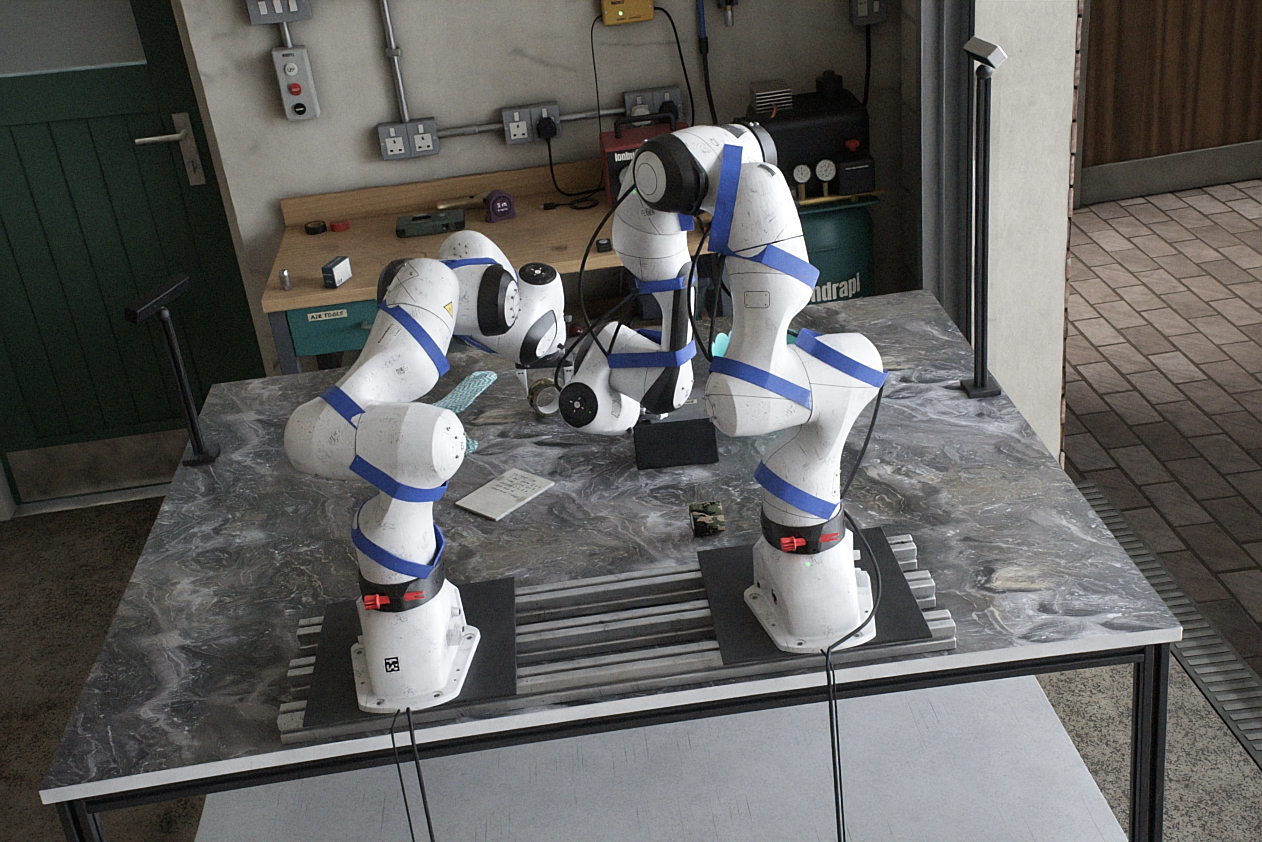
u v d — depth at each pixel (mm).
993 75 3266
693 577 2240
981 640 2093
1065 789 2523
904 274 4119
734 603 2155
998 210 3403
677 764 2674
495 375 3071
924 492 2469
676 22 3763
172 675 2239
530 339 2573
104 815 3104
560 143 3868
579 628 2152
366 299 3413
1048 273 3484
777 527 2067
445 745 2087
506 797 2648
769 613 2106
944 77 3291
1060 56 3263
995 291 3491
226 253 4089
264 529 2605
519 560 2416
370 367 2012
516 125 3794
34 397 4234
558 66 3781
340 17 3682
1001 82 3274
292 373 3497
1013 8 3207
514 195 3882
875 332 3066
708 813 2554
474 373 3084
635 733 2764
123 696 2206
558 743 2763
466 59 3753
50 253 4059
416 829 2603
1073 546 2280
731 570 2234
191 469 2846
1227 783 2834
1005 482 2470
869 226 3733
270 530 2599
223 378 4260
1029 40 3241
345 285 3429
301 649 2236
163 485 4389
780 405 1956
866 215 3735
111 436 4293
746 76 3839
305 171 3838
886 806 2525
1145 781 2206
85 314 4141
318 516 2625
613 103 3835
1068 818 2463
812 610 2030
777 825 2511
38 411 4253
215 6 3647
